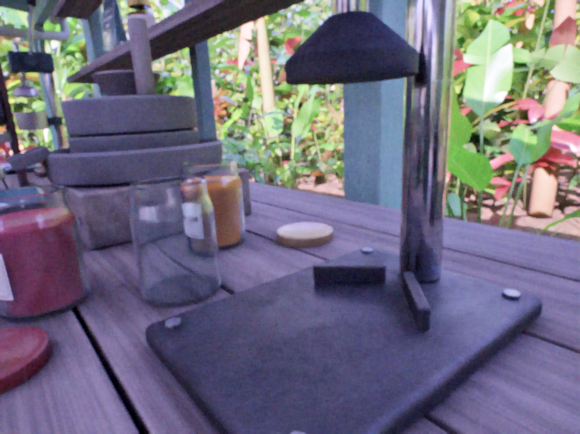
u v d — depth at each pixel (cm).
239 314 28.1
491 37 221.9
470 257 40.9
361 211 62.0
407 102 28.9
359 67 20.1
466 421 19.8
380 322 26.0
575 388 21.6
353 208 64.2
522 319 26.2
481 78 218.9
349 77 22.6
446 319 25.9
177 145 57.7
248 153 408.9
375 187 69.9
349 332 25.0
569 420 19.5
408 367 21.3
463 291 29.7
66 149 65.2
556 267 37.3
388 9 62.8
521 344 25.8
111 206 50.1
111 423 20.9
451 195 259.9
